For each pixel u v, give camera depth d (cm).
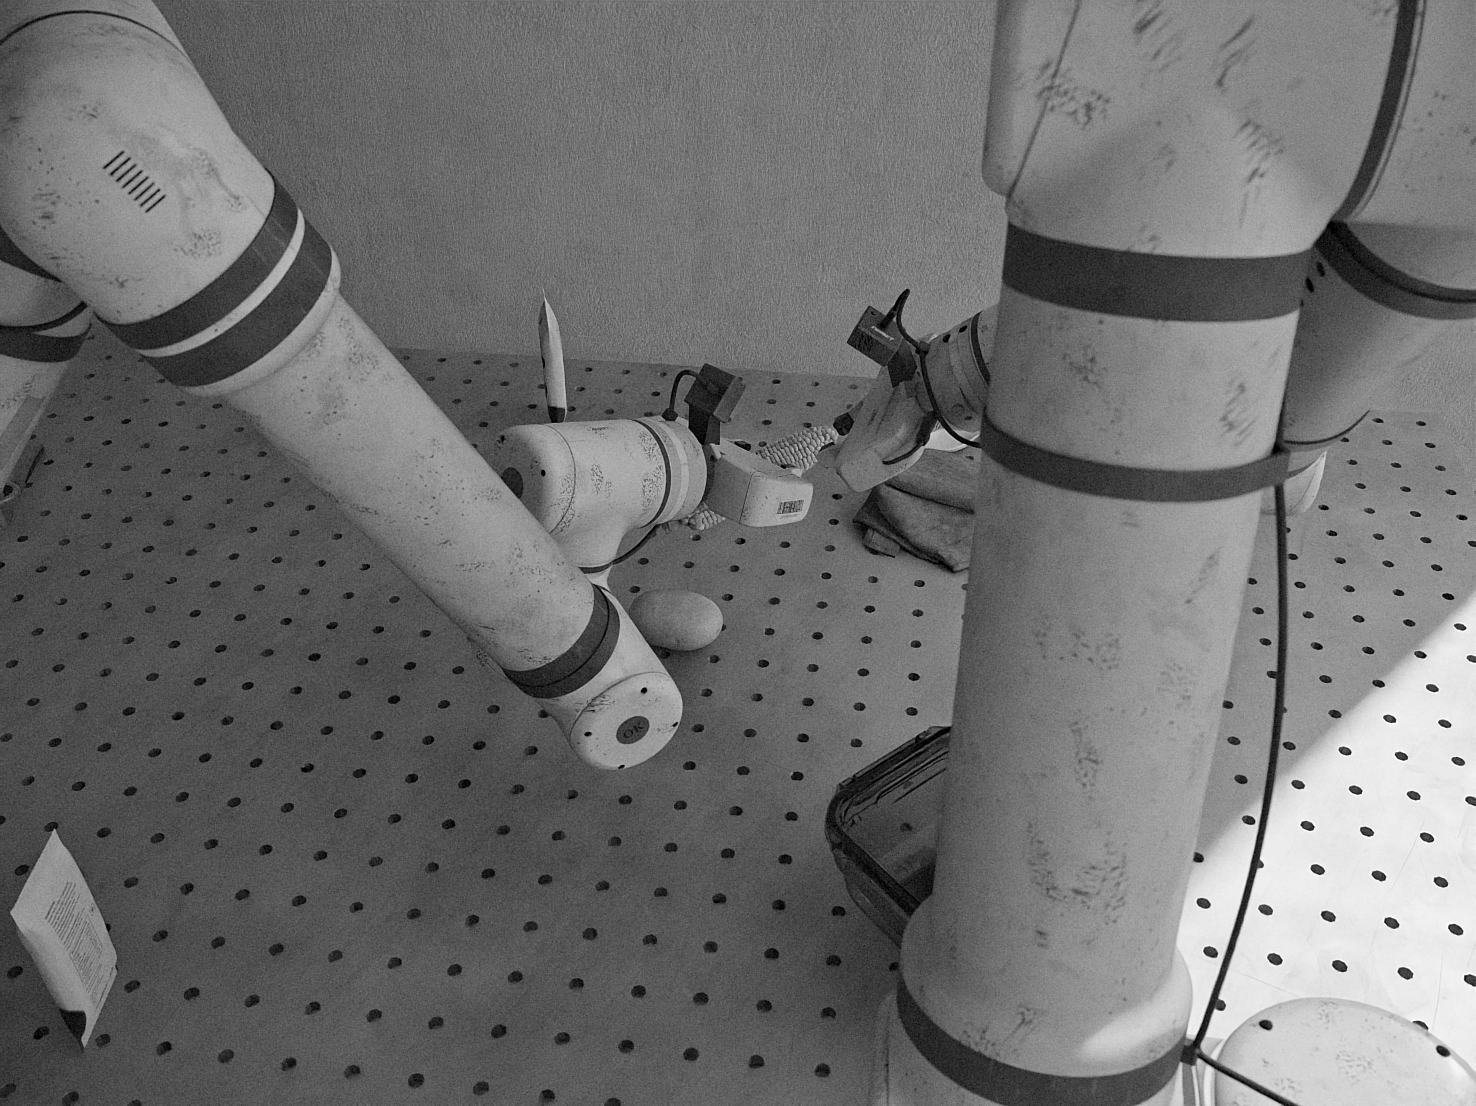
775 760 134.2
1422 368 194.0
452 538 97.3
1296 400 86.9
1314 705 139.2
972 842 70.9
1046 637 64.4
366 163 200.9
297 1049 110.5
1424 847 125.1
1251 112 54.2
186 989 114.9
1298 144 54.8
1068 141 56.5
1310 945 117.1
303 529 163.6
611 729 114.1
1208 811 128.7
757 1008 113.7
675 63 184.8
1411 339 74.8
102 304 78.6
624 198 197.7
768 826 127.8
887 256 196.7
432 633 149.1
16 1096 107.6
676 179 194.7
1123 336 58.3
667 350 211.8
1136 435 59.6
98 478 172.2
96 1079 108.6
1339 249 67.0
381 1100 107.0
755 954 117.0
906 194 190.7
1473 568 155.8
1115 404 59.4
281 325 81.7
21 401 92.4
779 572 157.4
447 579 99.8
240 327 80.4
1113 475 60.2
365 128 197.6
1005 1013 71.9
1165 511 60.7
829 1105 106.3
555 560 105.8
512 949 117.6
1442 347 191.7
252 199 79.2
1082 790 66.2
